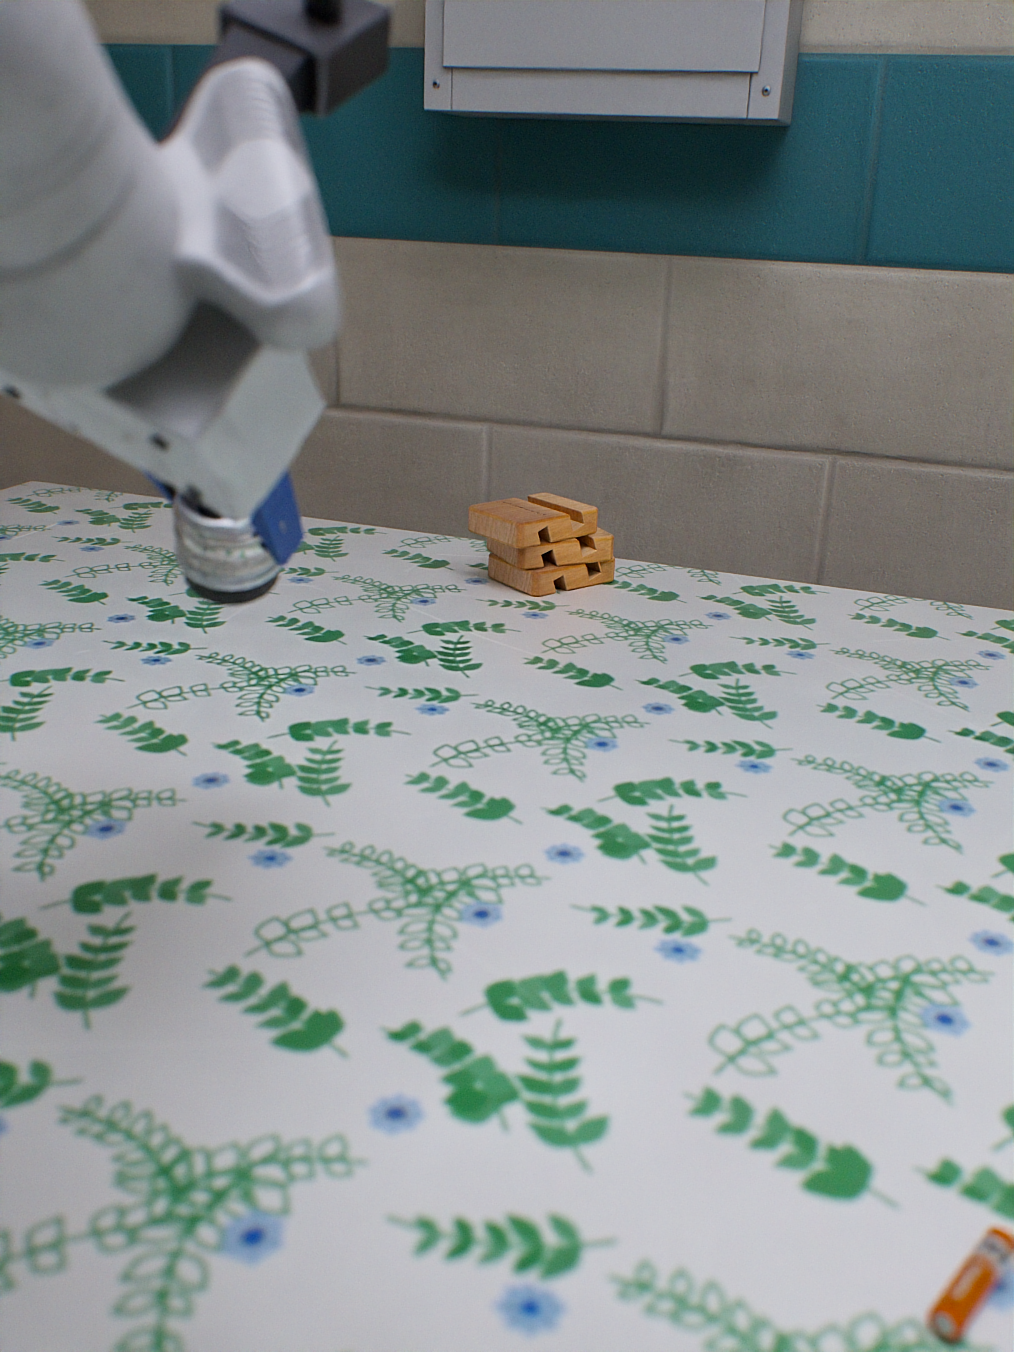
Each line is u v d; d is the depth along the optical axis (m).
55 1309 0.364
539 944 0.547
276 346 0.360
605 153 1.375
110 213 0.321
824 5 1.267
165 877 0.587
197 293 0.366
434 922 0.560
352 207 1.477
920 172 1.293
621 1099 0.457
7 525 1.137
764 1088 0.465
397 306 1.503
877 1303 0.377
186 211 0.356
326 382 1.562
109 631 0.891
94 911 0.558
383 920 0.560
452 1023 0.494
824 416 1.404
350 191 1.472
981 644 0.935
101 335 0.347
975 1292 0.371
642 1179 0.421
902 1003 0.517
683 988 0.521
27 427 1.712
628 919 0.568
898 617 0.987
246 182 0.357
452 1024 0.493
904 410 1.377
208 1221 0.397
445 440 1.543
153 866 0.596
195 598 0.966
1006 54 1.239
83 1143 0.426
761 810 0.673
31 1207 0.399
